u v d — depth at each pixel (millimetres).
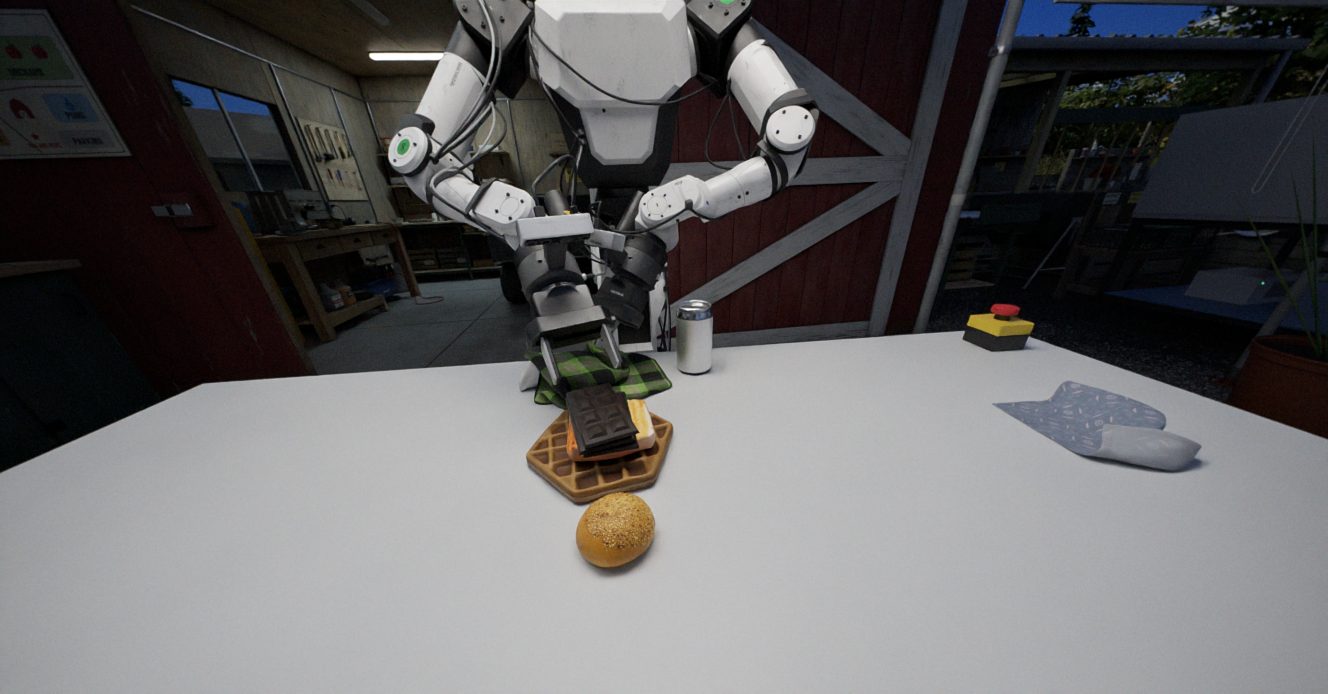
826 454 444
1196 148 2345
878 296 2567
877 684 237
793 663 249
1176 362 2230
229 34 3175
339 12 3251
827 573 307
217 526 380
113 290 1979
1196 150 2346
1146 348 2432
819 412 528
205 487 435
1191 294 2664
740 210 2209
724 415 531
